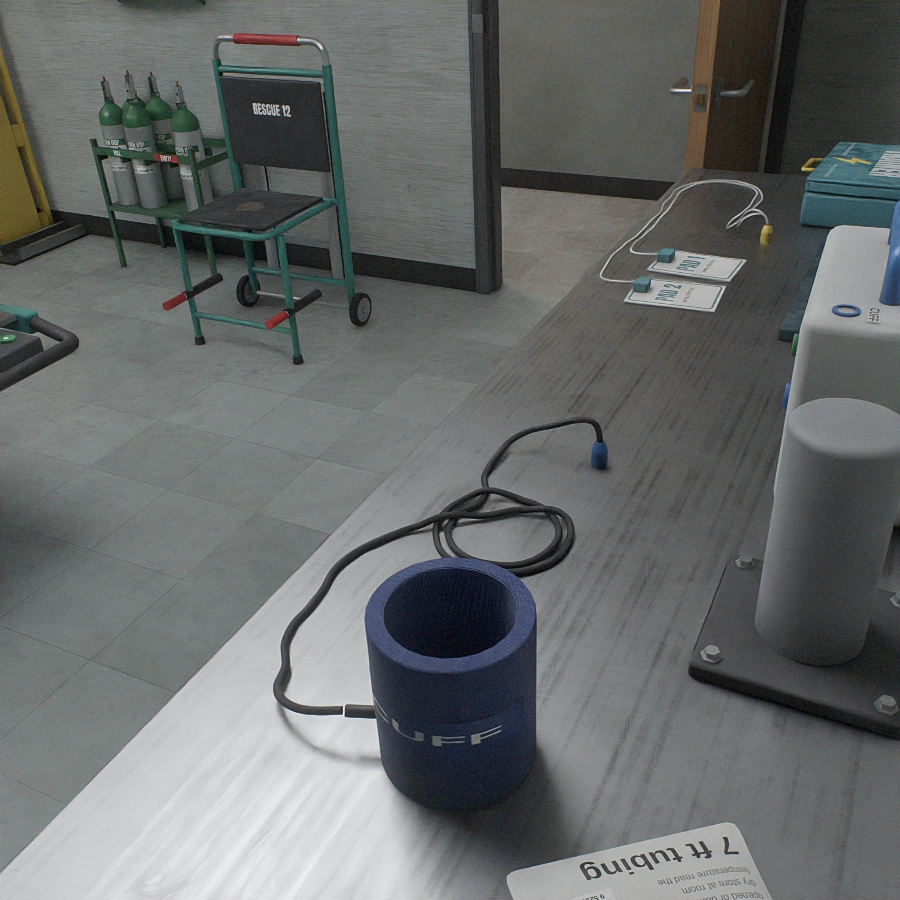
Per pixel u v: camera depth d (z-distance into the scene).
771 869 0.626
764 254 1.575
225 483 2.710
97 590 2.325
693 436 1.093
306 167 3.350
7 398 3.224
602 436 1.031
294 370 3.312
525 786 0.689
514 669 0.625
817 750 0.706
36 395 3.234
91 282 4.132
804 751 0.705
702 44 2.079
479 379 3.190
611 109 4.639
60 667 2.102
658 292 1.450
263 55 3.757
